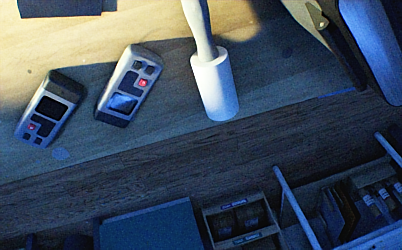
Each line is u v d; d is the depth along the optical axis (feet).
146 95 1.533
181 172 6.389
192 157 6.173
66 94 1.321
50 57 1.277
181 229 6.200
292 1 1.088
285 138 6.512
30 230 6.488
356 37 0.738
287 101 1.799
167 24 1.320
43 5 1.116
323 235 7.697
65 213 6.374
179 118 1.681
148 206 6.884
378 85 0.877
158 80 1.494
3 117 1.399
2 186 5.437
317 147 7.028
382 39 0.762
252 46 1.497
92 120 1.547
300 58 1.616
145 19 1.281
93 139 1.628
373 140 7.500
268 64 1.591
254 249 6.705
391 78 0.871
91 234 7.103
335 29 0.784
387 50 0.792
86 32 1.250
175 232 6.168
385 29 0.743
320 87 1.792
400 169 7.596
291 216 7.388
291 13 1.362
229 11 1.349
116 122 1.490
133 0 1.215
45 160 1.638
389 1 0.692
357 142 7.352
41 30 1.191
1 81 1.281
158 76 1.390
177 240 6.033
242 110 1.757
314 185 6.694
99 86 1.433
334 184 6.856
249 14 1.381
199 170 6.488
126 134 1.662
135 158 5.806
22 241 6.691
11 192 5.594
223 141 6.092
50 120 1.385
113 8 1.215
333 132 6.819
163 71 1.468
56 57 1.284
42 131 1.412
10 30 1.154
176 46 1.400
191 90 1.581
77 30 1.234
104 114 1.442
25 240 6.690
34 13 1.125
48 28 1.195
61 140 1.578
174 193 6.796
